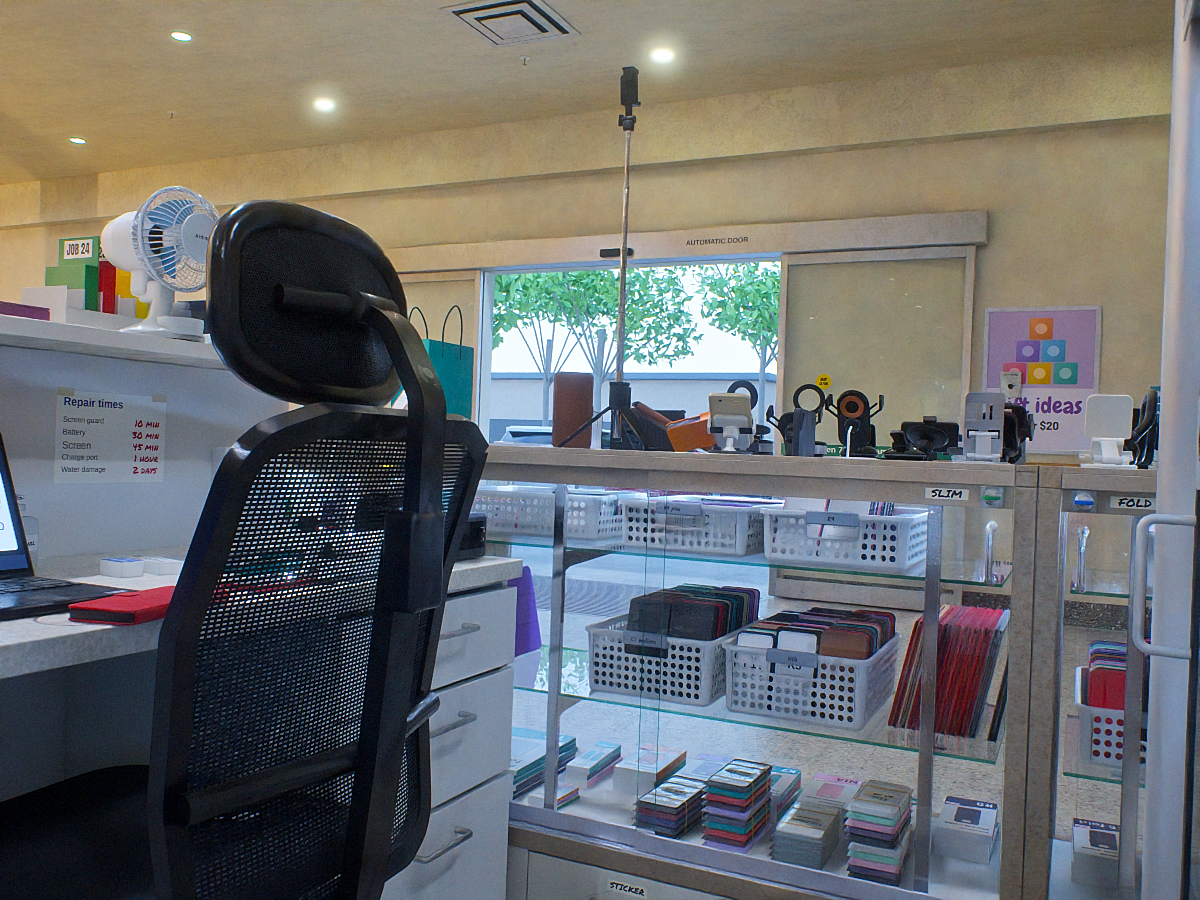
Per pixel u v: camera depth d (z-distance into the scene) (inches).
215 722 34.89
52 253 396.93
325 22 233.65
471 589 72.13
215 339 35.80
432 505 39.58
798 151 264.25
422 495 38.83
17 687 60.82
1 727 60.00
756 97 267.63
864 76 254.37
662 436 80.91
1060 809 110.21
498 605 68.97
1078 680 67.37
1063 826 105.04
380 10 226.02
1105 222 236.20
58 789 49.88
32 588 46.27
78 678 63.28
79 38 248.68
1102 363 236.06
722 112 271.69
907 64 245.63
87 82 279.96
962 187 250.08
